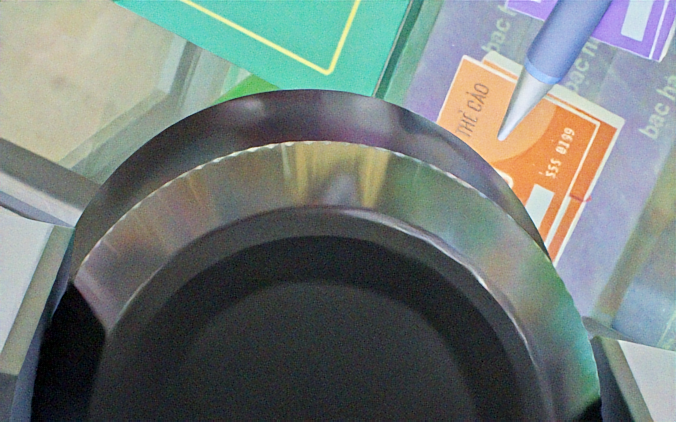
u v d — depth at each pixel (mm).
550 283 145
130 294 138
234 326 138
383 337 139
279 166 143
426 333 139
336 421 139
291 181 141
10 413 127
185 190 144
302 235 138
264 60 438
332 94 226
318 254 138
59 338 144
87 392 138
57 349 144
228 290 138
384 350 139
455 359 139
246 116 225
